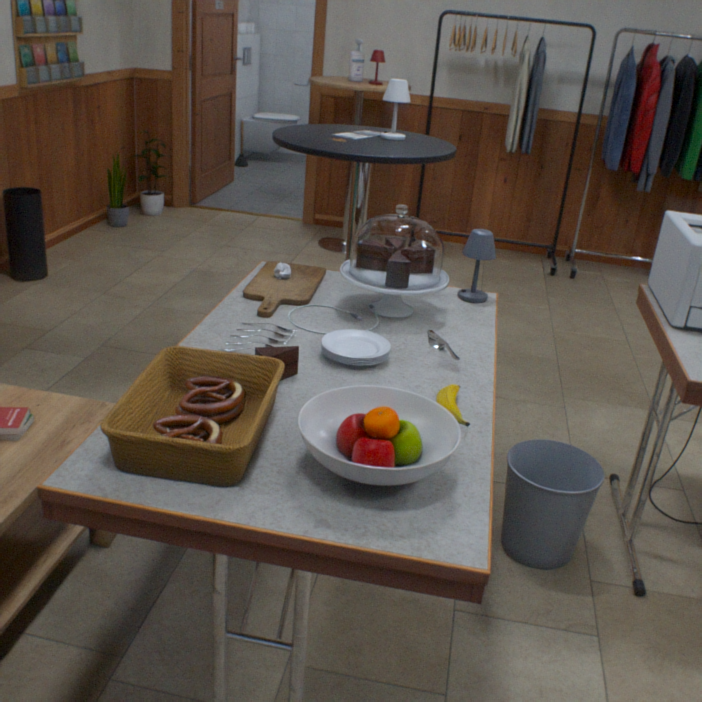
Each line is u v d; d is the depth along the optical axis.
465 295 2.210
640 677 1.910
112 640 1.888
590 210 5.199
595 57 4.805
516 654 1.955
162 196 5.469
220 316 1.960
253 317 1.971
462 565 1.148
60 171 4.655
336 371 1.721
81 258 4.516
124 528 1.243
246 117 7.544
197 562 2.182
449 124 5.147
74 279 4.186
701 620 2.116
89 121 4.903
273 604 2.054
